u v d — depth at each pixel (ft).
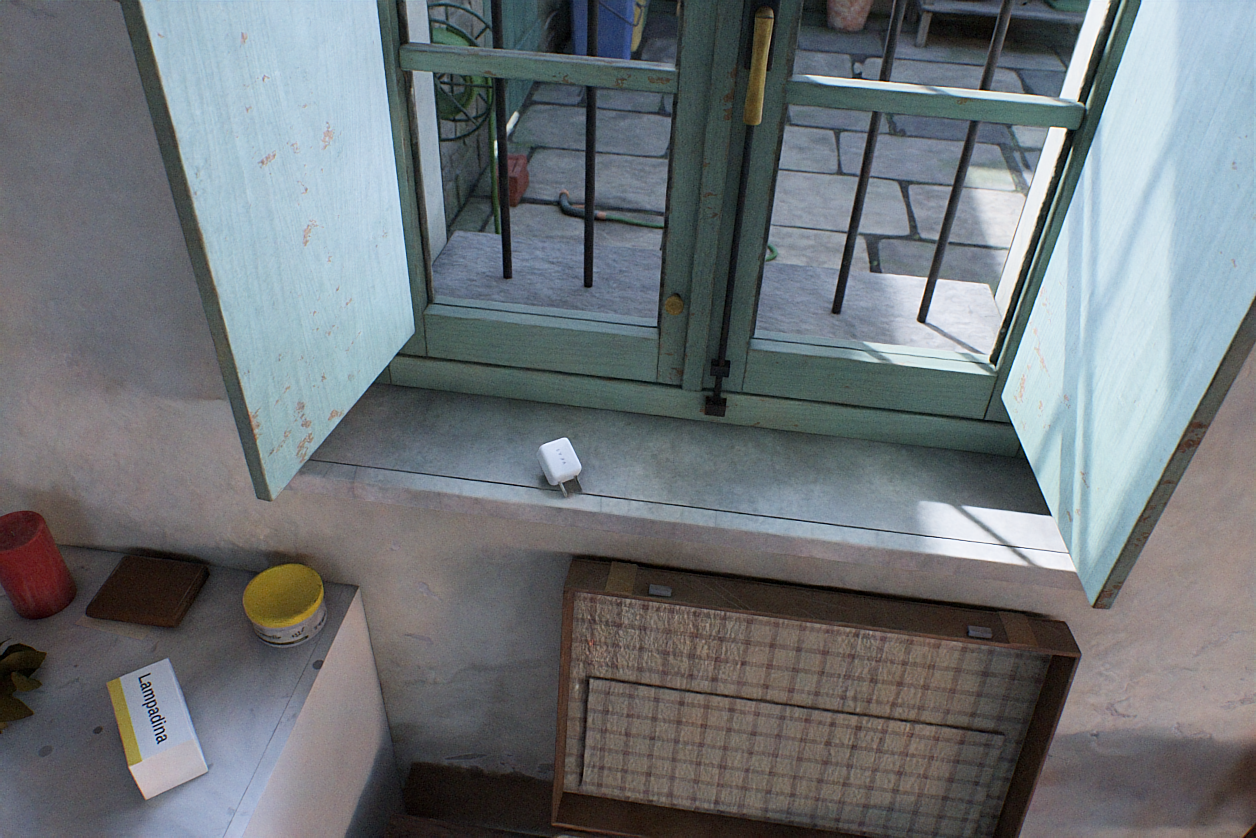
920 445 3.653
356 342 3.135
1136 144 2.528
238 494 3.617
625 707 3.741
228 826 3.041
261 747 3.265
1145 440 2.396
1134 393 2.465
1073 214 2.887
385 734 4.436
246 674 3.496
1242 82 2.076
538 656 3.989
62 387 3.392
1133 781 3.960
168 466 3.573
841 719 3.633
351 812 4.070
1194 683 3.542
